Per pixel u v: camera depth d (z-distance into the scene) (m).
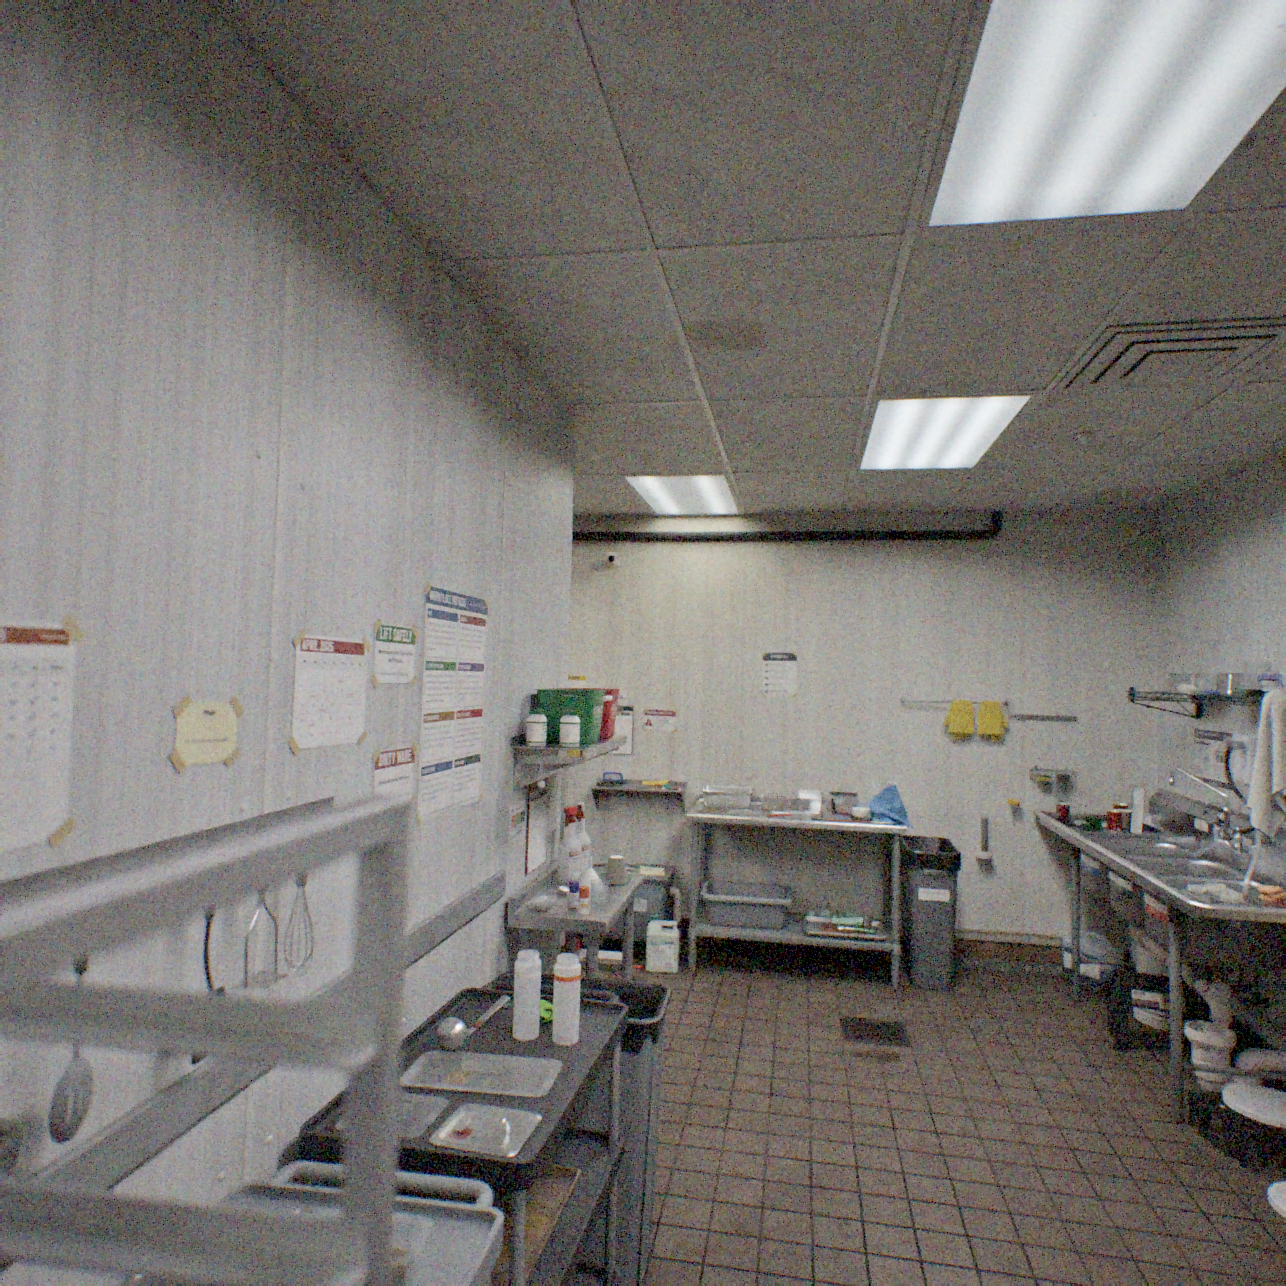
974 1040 4.300
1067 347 2.789
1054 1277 2.628
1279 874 3.857
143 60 1.298
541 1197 2.070
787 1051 4.106
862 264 2.259
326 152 1.779
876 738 5.600
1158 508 5.296
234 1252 0.551
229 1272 0.533
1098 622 5.411
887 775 5.577
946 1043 4.255
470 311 2.537
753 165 1.835
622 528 5.950
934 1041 4.274
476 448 2.598
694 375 3.109
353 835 0.506
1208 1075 3.689
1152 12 1.404
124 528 1.268
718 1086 3.741
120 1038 0.551
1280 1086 3.904
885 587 5.636
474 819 2.634
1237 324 2.567
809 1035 4.298
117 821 1.265
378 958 0.554
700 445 4.079
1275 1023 3.979
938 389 3.214
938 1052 4.151
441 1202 1.458
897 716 5.584
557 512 3.456
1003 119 1.669
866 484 4.818
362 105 1.677
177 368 1.369
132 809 1.293
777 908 5.185
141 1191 1.333
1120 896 4.199
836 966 5.317
